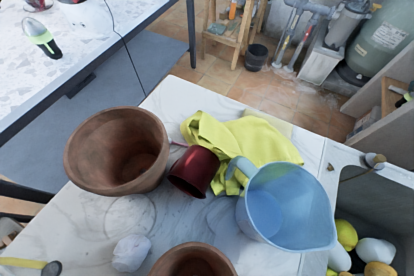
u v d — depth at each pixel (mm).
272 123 457
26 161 1000
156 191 369
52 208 341
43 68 664
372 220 594
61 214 337
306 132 466
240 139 406
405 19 1217
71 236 320
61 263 300
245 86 1729
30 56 692
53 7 875
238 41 1597
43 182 949
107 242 319
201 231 337
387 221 558
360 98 1452
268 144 409
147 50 1549
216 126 417
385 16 1297
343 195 555
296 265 318
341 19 1341
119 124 322
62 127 1122
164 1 1008
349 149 448
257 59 1703
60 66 675
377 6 1236
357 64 1564
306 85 1788
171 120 459
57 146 1056
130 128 336
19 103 580
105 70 1397
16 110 574
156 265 215
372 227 611
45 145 1055
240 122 430
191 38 1527
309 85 1794
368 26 1423
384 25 1309
